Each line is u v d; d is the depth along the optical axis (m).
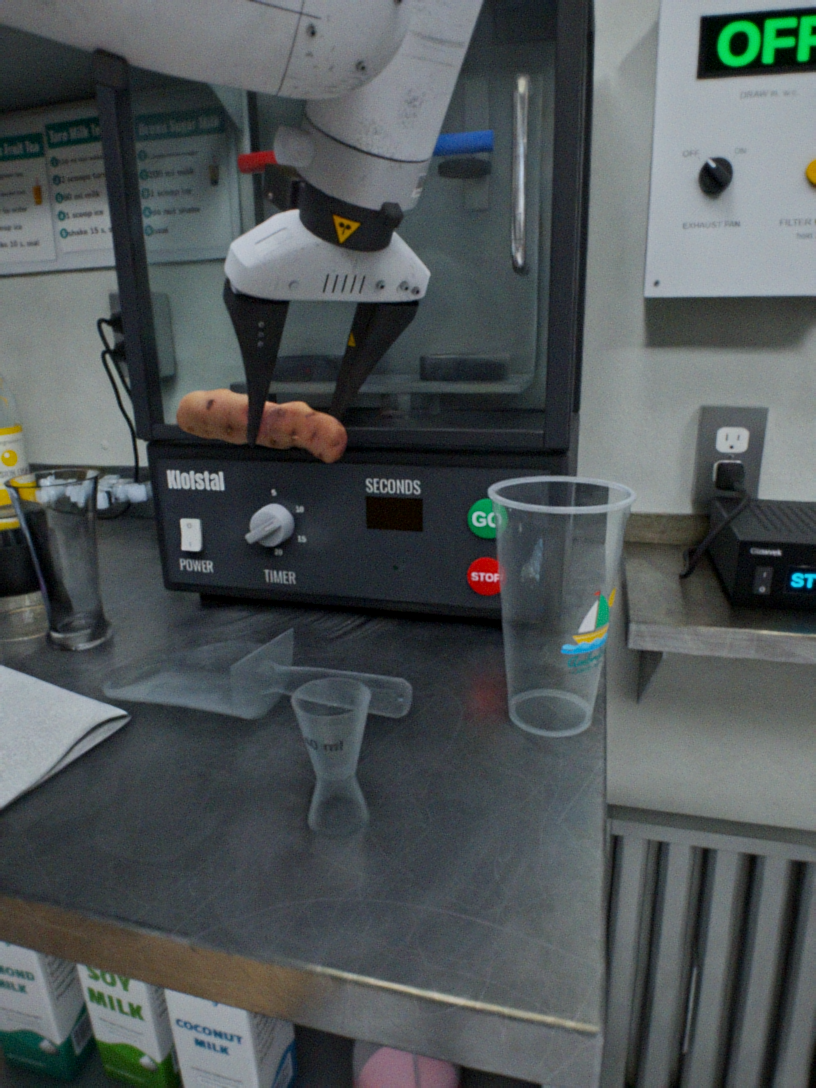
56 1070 0.603
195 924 0.322
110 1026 0.581
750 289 0.704
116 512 1.065
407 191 0.385
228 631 0.646
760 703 0.917
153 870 0.356
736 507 0.764
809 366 0.786
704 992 0.972
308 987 0.301
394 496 0.603
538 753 0.451
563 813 0.393
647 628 0.649
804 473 0.821
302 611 0.689
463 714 0.499
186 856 0.366
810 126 0.648
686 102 0.670
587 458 0.884
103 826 0.389
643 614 0.664
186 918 0.325
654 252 0.717
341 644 0.615
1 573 0.617
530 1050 0.278
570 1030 0.270
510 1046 0.281
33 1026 0.587
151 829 0.386
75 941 0.337
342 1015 0.301
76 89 0.869
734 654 0.634
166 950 0.320
